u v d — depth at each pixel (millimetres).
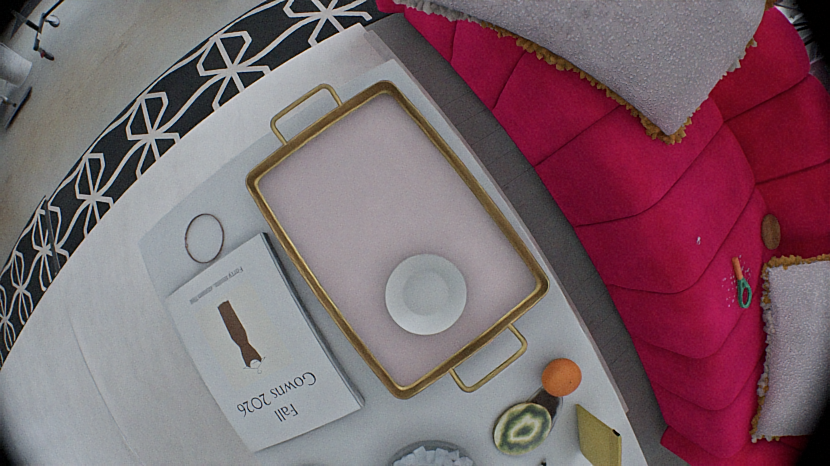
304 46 893
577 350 380
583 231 728
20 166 871
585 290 813
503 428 361
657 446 743
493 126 864
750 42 227
